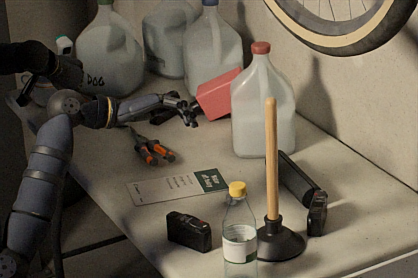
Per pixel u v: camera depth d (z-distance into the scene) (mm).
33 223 1795
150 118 1997
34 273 3311
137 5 3498
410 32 2204
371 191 2297
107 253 3428
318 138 2540
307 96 2650
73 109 1863
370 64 2366
